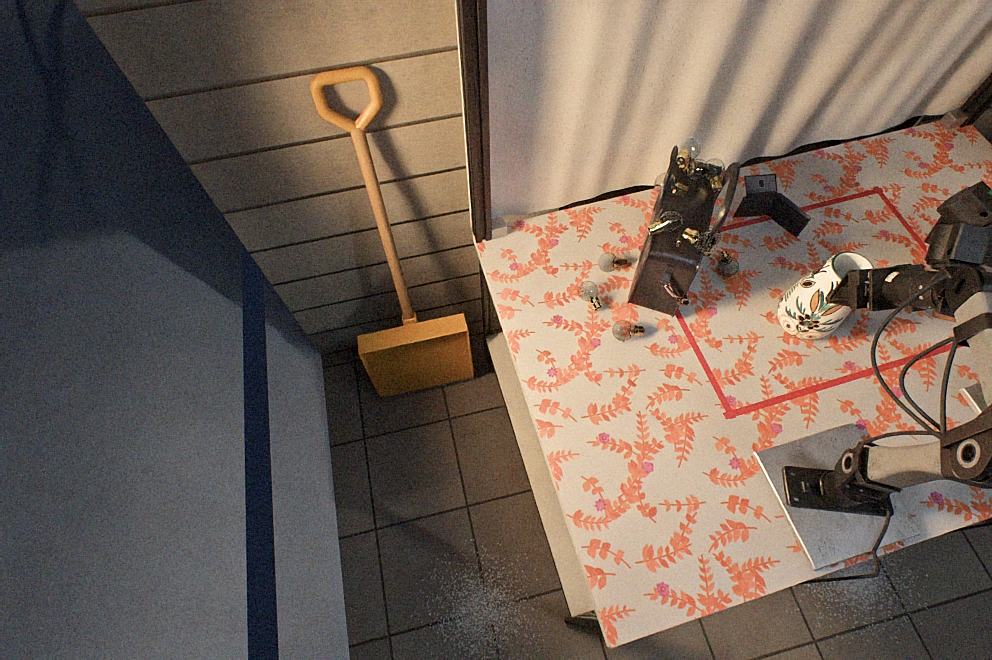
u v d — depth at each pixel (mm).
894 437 1070
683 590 946
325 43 978
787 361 1151
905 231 1310
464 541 1670
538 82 1026
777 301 1222
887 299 920
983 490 1019
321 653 1534
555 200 1335
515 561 1641
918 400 1105
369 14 952
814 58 1183
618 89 1082
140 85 965
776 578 953
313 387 1921
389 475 1769
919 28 1186
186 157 1116
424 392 1906
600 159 1252
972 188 922
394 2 944
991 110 1647
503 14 888
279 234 1378
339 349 1972
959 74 1384
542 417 1100
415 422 1854
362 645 1542
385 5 945
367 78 1032
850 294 954
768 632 1542
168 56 933
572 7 908
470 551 1656
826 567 960
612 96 1093
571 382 1135
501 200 1292
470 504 1722
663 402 1111
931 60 1279
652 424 1089
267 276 1512
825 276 1030
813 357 1154
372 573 1631
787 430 1080
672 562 968
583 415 1101
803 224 1267
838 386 1122
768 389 1121
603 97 1090
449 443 1817
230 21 907
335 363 1964
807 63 1191
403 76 1073
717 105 1209
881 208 1344
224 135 1092
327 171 1237
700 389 1124
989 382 673
